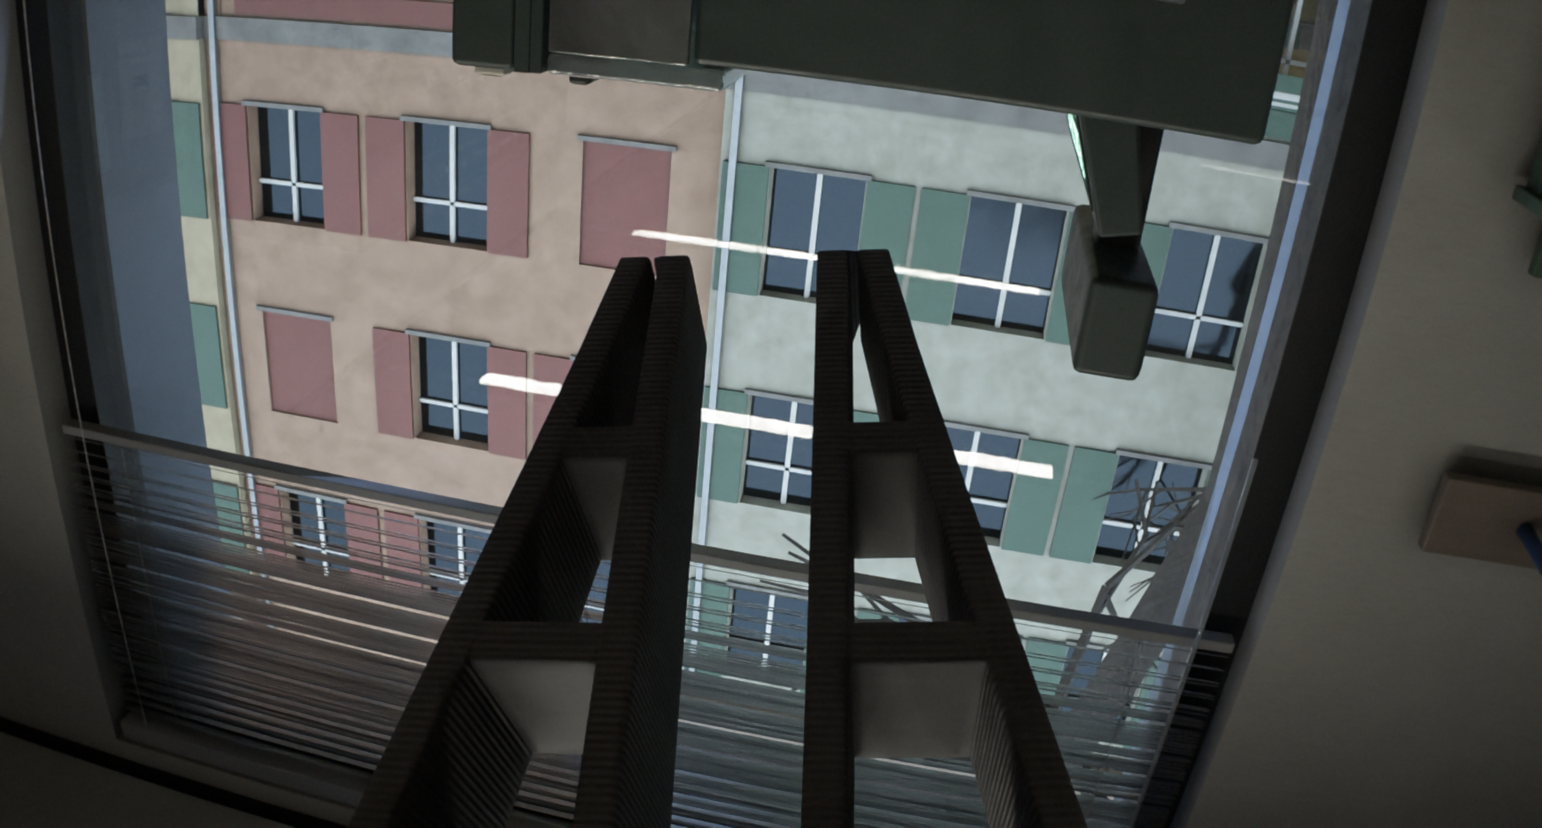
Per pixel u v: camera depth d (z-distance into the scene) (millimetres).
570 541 60
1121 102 498
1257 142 494
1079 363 730
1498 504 1217
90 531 1780
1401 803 1457
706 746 1657
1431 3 1100
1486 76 1076
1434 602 1327
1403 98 1158
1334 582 1342
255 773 1864
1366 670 1383
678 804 1740
